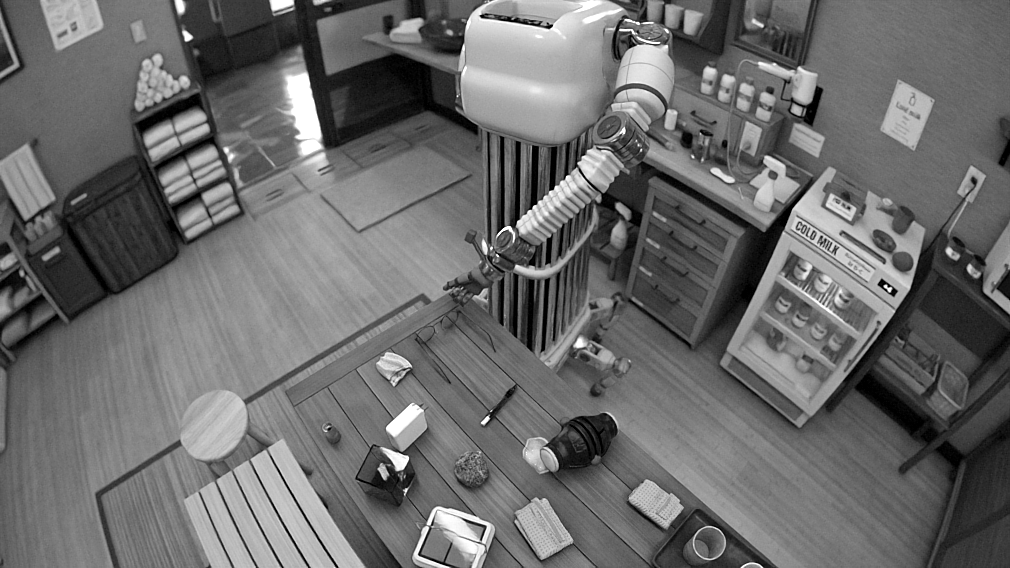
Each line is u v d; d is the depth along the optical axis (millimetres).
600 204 2692
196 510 1086
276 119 3747
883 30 1044
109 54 1816
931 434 1460
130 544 1337
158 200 2527
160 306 2232
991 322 1093
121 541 1339
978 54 794
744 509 1452
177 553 1347
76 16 1551
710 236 1590
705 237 1612
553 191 985
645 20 1618
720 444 1647
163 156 2186
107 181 2042
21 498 1368
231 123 3815
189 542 1385
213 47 4797
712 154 1657
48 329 2119
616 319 1892
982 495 1015
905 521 1273
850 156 1398
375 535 1468
